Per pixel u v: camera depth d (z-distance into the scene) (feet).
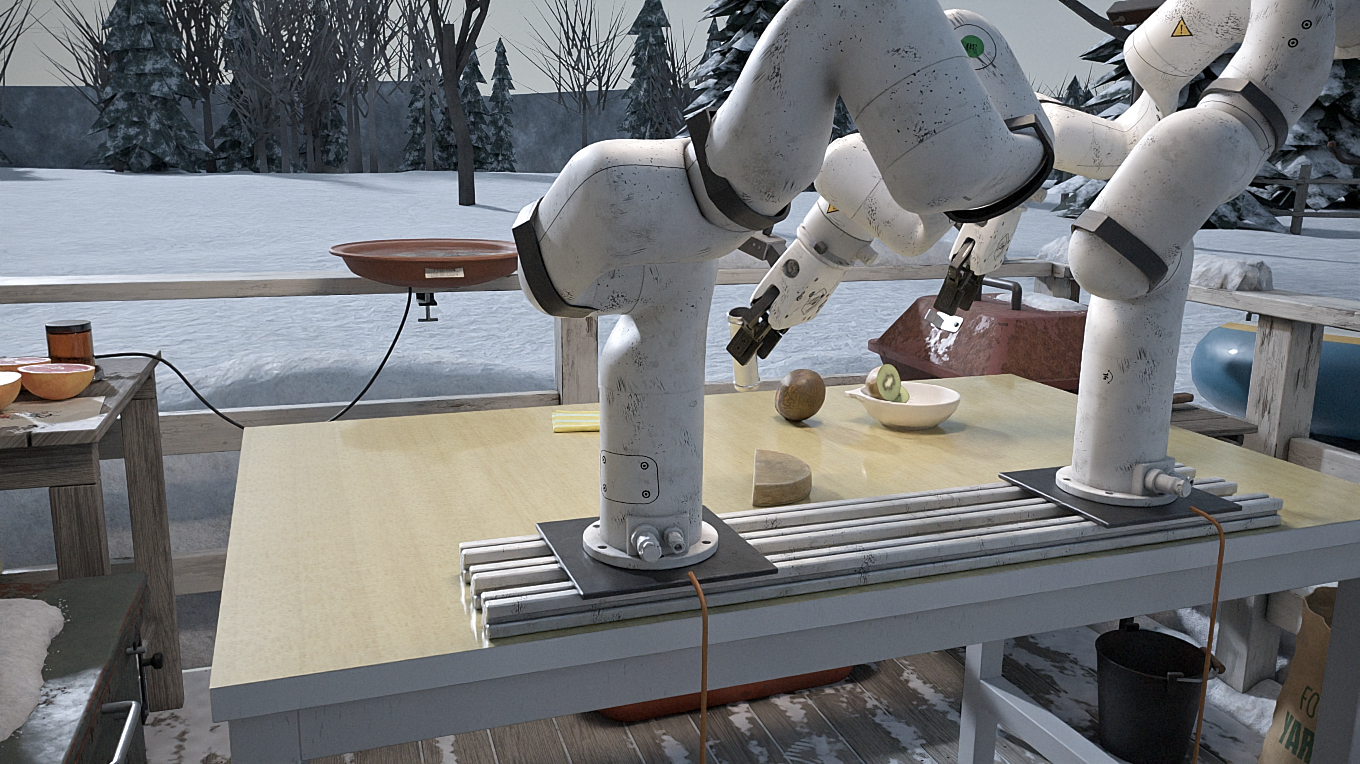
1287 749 5.868
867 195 3.375
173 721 7.312
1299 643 5.948
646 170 2.509
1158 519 3.563
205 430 7.473
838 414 5.370
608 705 3.017
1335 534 3.898
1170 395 3.674
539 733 7.237
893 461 4.569
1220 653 7.791
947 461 4.582
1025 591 3.431
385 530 3.659
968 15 2.555
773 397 5.716
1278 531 3.794
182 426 7.420
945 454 4.688
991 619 3.448
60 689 3.959
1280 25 3.198
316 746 2.741
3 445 5.031
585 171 2.533
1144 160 3.278
